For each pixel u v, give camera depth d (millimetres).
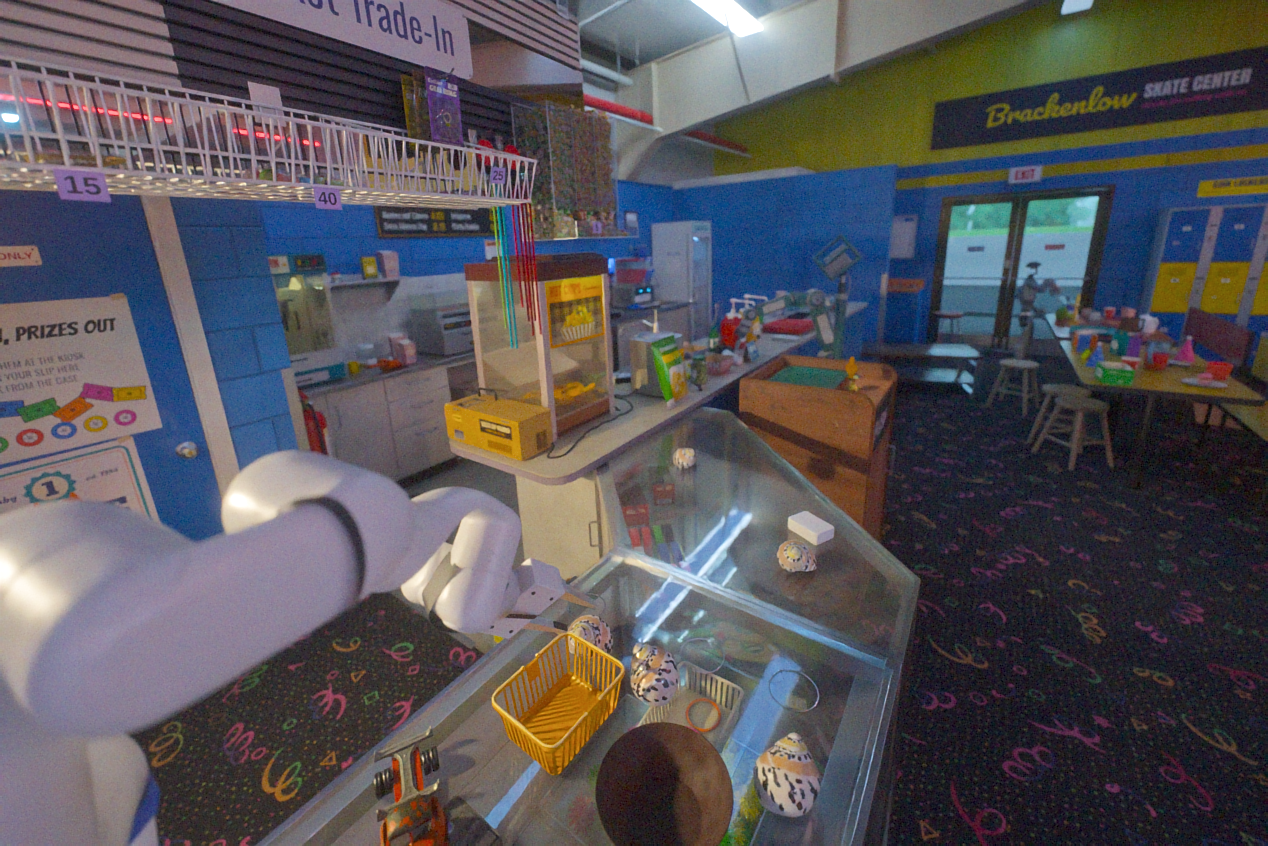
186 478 1976
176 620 240
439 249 4318
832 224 6091
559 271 1733
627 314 5698
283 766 1710
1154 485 3281
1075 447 3520
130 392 1816
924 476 3535
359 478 345
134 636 227
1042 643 2078
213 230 1956
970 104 6588
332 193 781
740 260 6885
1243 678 1881
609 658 806
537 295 1450
